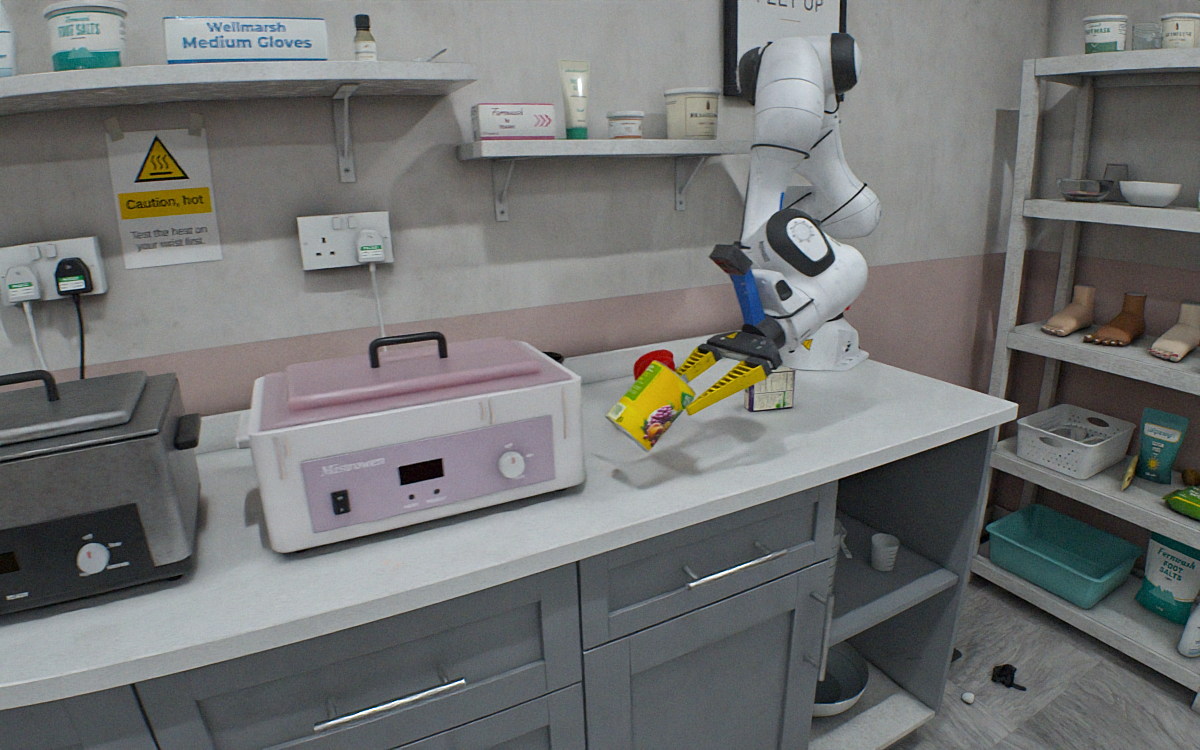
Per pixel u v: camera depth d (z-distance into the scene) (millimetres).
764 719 1092
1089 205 1551
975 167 1826
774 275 896
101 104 870
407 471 769
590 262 1338
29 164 869
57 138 879
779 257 941
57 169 889
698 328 1505
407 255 1168
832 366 1404
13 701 528
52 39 744
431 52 1101
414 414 759
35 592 608
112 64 784
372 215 1090
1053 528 2053
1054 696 1558
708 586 932
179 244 995
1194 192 1588
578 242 1315
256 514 855
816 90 999
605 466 974
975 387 2082
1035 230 2032
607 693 894
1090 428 1915
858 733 1375
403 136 1115
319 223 1055
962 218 1850
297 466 715
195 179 983
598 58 1239
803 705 1121
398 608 694
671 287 1445
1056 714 1500
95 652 580
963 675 1668
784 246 931
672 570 902
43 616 627
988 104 1792
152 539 660
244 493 915
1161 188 1433
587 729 895
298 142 1042
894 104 1620
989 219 1912
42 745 566
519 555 751
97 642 594
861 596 1276
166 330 1017
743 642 1011
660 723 972
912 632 1454
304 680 693
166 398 738
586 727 897
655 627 904
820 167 1267
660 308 1444
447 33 1104
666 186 1376
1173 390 1721
